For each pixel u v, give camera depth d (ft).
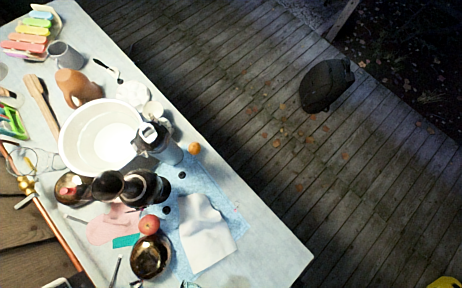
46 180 2.156
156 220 1.923
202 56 6.506
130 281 1.911
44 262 1.706
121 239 2.010
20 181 1.894
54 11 2.637
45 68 2.578
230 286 1.938
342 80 4.709
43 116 2.288
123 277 1.918
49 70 2.572
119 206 2.084
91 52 2.688
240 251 2.036
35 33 2.511
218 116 5.874
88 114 2.164
